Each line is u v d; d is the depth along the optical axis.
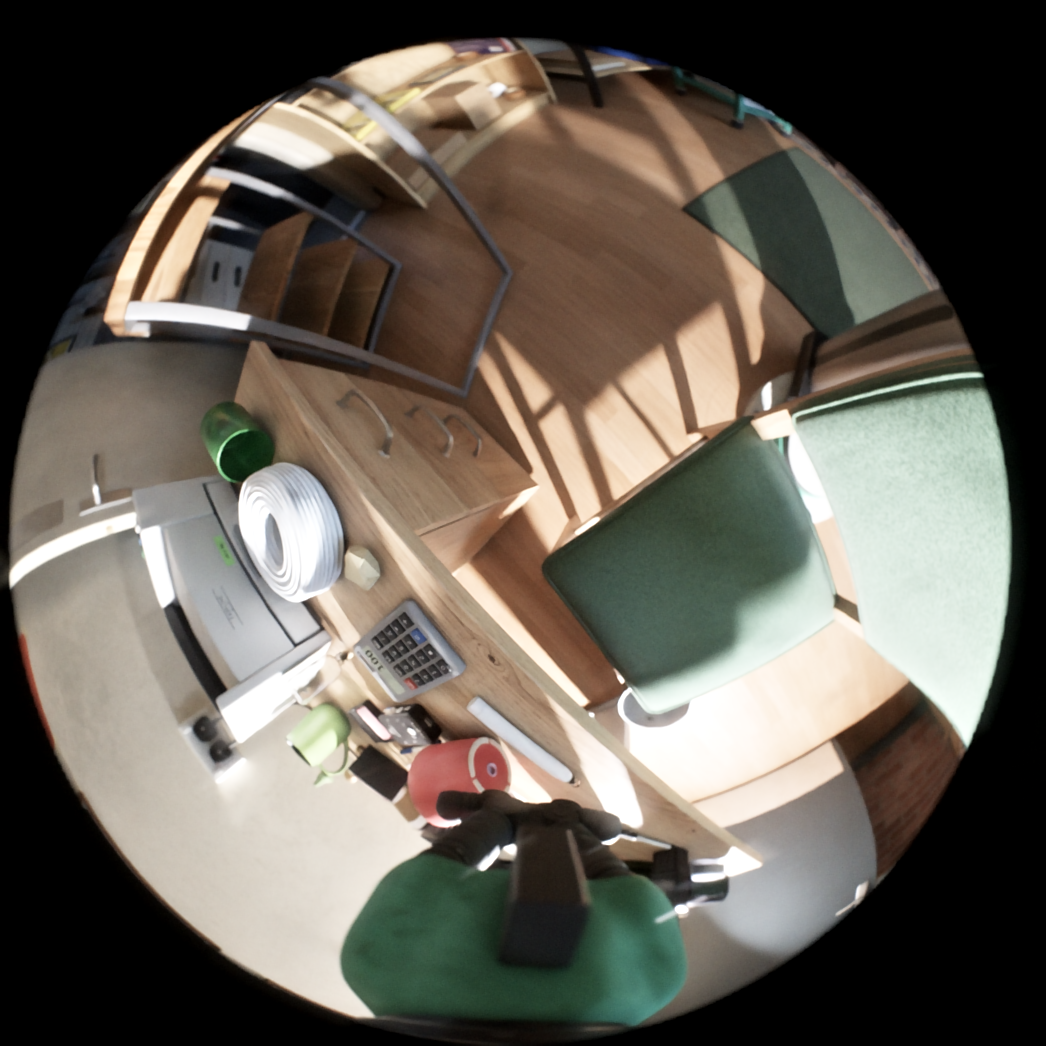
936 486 0.066
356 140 0.296
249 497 0.253
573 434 0.852
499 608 1.144
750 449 0.326
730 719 0.919
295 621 0.324
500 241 0.711
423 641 0.268
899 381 0.073
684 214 0.485
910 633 0.129
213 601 0.252
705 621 0.421
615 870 0.054
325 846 0.351
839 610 0.309
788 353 0.535
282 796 0.373
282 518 0.236
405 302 0.891
